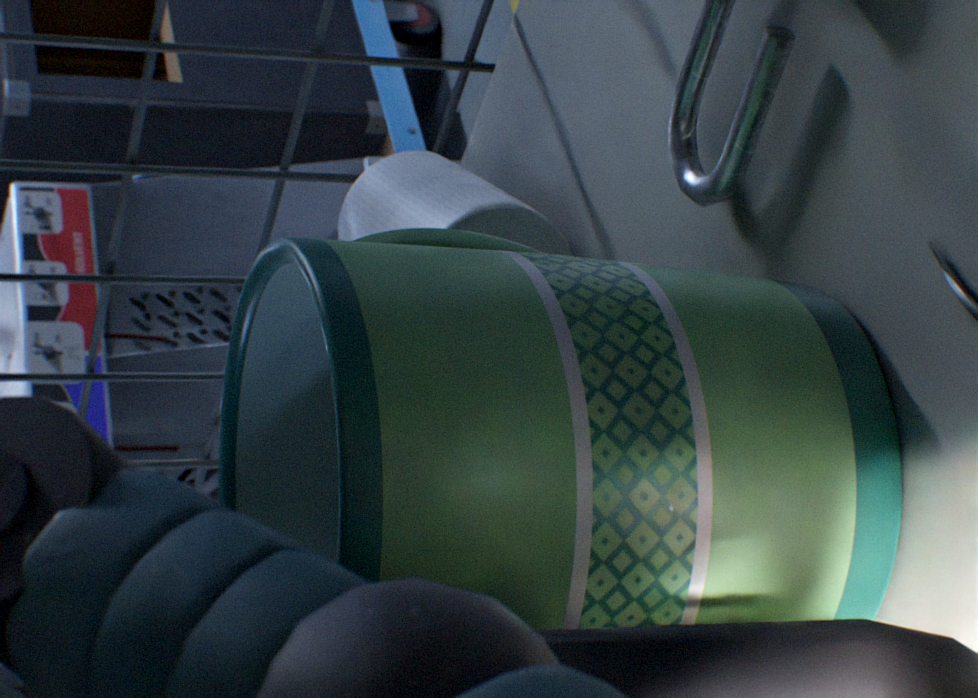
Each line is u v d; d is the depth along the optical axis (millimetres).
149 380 676
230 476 383
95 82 2888
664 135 446
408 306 322
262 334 374
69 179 2966
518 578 317
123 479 132
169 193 2266
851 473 343
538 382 322
